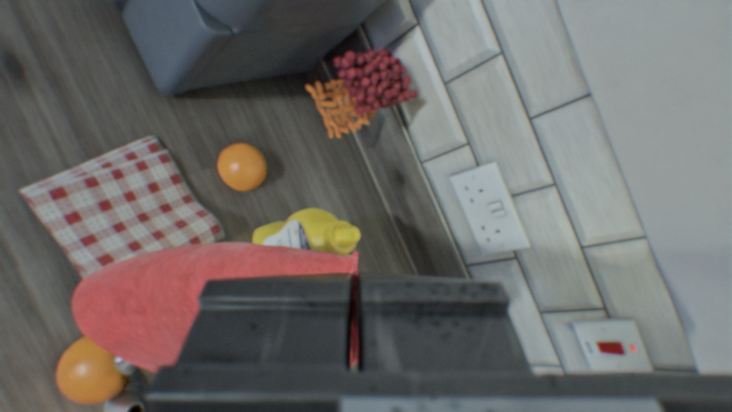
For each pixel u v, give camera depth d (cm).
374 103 57.4
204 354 6.2
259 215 61.9
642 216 20.1
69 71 49.4
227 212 58.6
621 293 59.6
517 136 61.2
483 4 58.3
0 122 43.9
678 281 20.1
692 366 57.2
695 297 19.9
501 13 56.7
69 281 44.7
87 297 32.0
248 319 6.8
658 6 17.1
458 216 72.6
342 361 6.1
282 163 66.9
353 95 56.1
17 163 44.1
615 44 18.4
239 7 42.8
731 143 17.1
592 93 19.6
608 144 54.1
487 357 6.2
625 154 19.6
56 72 48.5
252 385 5.3
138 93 54.2
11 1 47.1
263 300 6.9
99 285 31.7
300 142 70.4
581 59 19.4
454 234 74.8
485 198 67.0
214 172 58.7
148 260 29.4
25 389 40.4
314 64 76.9
